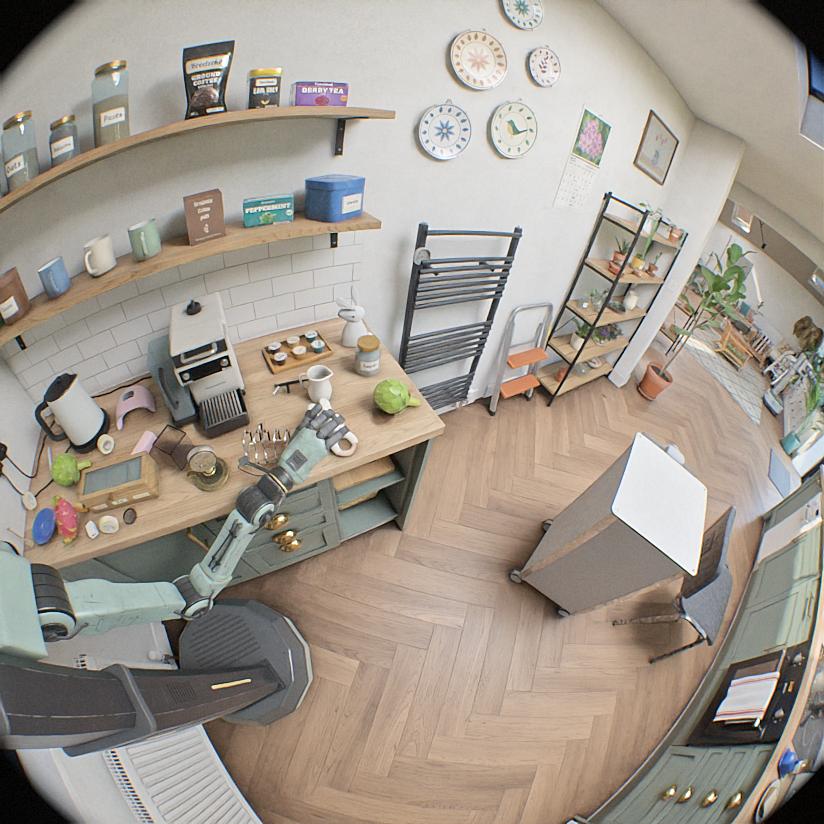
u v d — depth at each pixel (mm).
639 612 1380
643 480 946
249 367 984
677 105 937
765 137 590
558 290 1872
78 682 138
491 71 663
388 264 1176
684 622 1306
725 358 4220
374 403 957
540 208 1291
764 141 637
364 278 1171
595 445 2219
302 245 934
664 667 1119
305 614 1259
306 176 767
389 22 437
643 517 845
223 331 654
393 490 1445
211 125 404
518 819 583
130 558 669
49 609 197
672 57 518
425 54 565
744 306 5885
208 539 809
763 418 3181
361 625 1272
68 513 469
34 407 614
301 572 1393
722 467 2284
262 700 778
